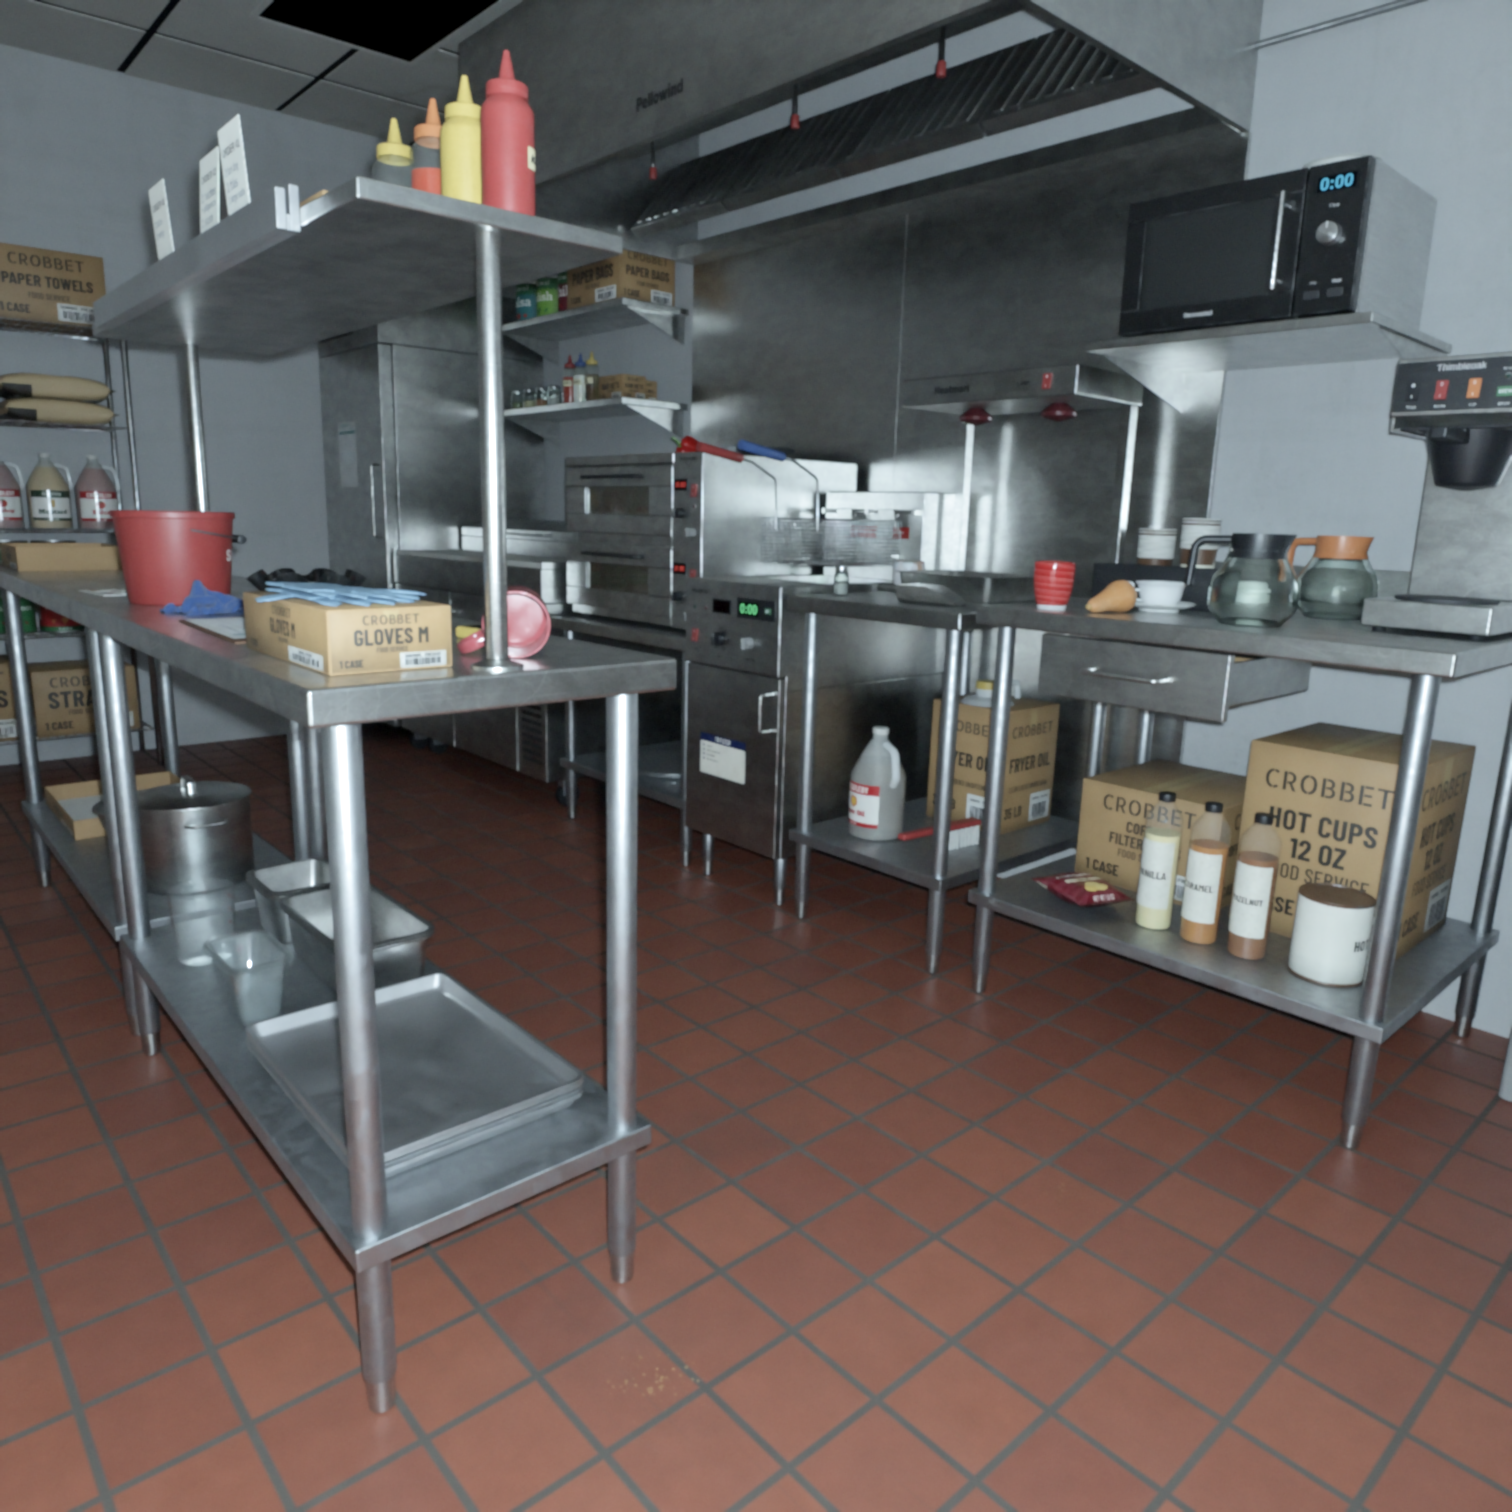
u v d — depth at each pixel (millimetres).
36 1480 1173
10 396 3959
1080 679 2157
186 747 4745
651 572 3303
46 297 3893
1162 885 2203
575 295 4127
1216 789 2448
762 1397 1322
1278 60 2426
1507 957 2305
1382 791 2037
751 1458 1235
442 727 4390
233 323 1700
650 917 2898
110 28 3780
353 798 1114
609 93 2750
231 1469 1197
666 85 2580
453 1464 1214
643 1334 1420
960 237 3109
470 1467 1211
